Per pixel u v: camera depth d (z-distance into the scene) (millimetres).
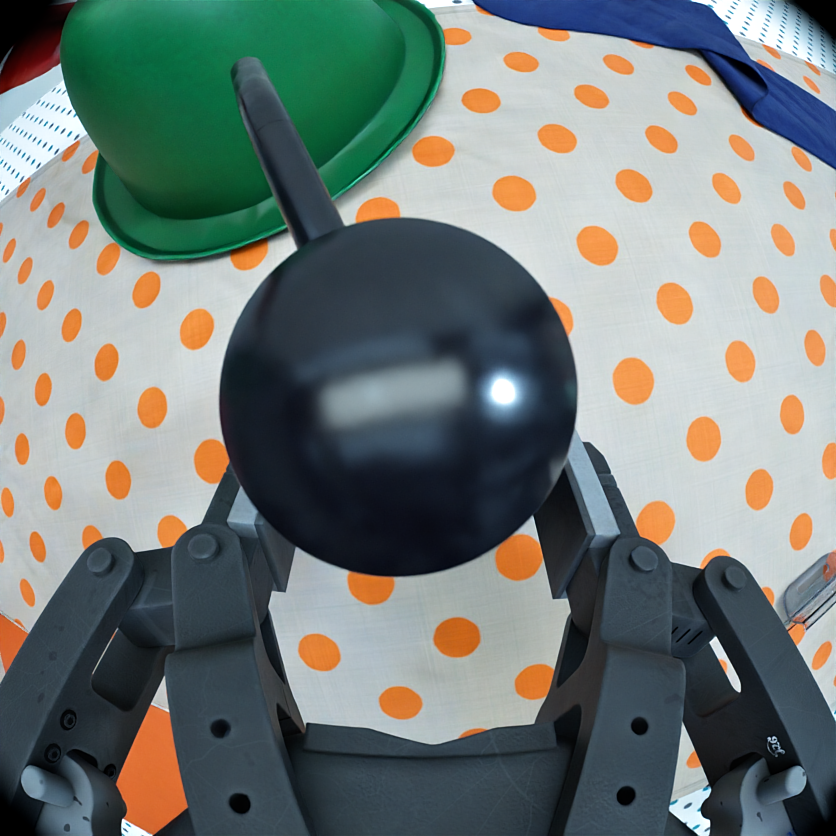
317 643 182
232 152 149
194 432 188
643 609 55
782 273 172
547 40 183
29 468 196
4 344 201
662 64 178
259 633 52
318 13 119
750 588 57
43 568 194
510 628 177
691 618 58
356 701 180
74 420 193
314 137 165
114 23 71
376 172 186
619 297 177
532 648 176
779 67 171
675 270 176
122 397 191
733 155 174
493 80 184
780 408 171
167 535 187
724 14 176
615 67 180
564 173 180
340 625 181
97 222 197
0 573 197
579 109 181
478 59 185
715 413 173
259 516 67
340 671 181
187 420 188
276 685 50
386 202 185
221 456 186
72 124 206
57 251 199
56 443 194
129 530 189
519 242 181
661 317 176
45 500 194
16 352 199
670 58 178
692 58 177
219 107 125
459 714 177
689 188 176
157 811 181
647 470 175
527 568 177
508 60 184
